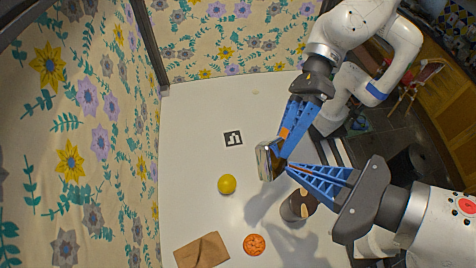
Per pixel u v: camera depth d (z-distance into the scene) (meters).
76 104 0.251
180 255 0.491
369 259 0.451
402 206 0.145
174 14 0.587
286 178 0.634
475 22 0.908
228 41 0.732
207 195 0.604
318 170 0.271
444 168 1.420
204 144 0.702
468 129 1.062
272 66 0.886
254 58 0.829
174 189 0.613
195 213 0.573
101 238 0.257
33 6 0.113
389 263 0.438
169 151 0.686
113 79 0.389
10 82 0.120
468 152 1.091
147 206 0.494
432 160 1.482
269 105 0.800
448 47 1.161
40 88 0.169
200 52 0.754
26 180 0.137
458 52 1.064
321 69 0.294
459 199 0.101
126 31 0.462
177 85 0.866
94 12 0.289
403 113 1.823
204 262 0.491
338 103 0.588
